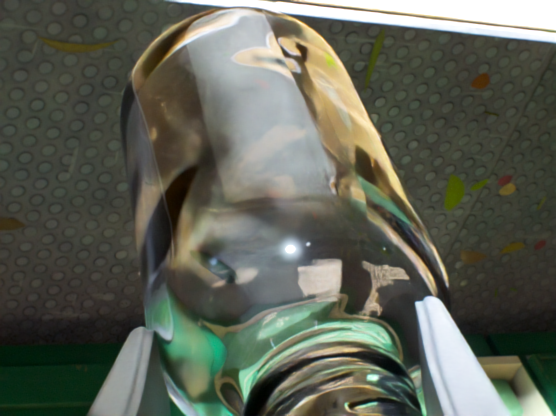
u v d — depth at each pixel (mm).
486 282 2052
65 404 1638
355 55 1609
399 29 1603
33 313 1750
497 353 2133
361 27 1579
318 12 391
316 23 1551
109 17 1444
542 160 1880
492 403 119
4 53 1431
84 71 1486
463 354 128
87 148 1571
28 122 1512
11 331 1761
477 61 1689
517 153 1850
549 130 1837
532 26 425
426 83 1686
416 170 1803
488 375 2033
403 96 1689
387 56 1629
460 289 2042
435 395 125
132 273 1759
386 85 1665
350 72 1627
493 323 2142
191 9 1474
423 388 143
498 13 416
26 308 1738
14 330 1761
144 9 1452
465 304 2076
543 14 423
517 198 1924
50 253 1679
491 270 2033
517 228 1977
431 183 1834
